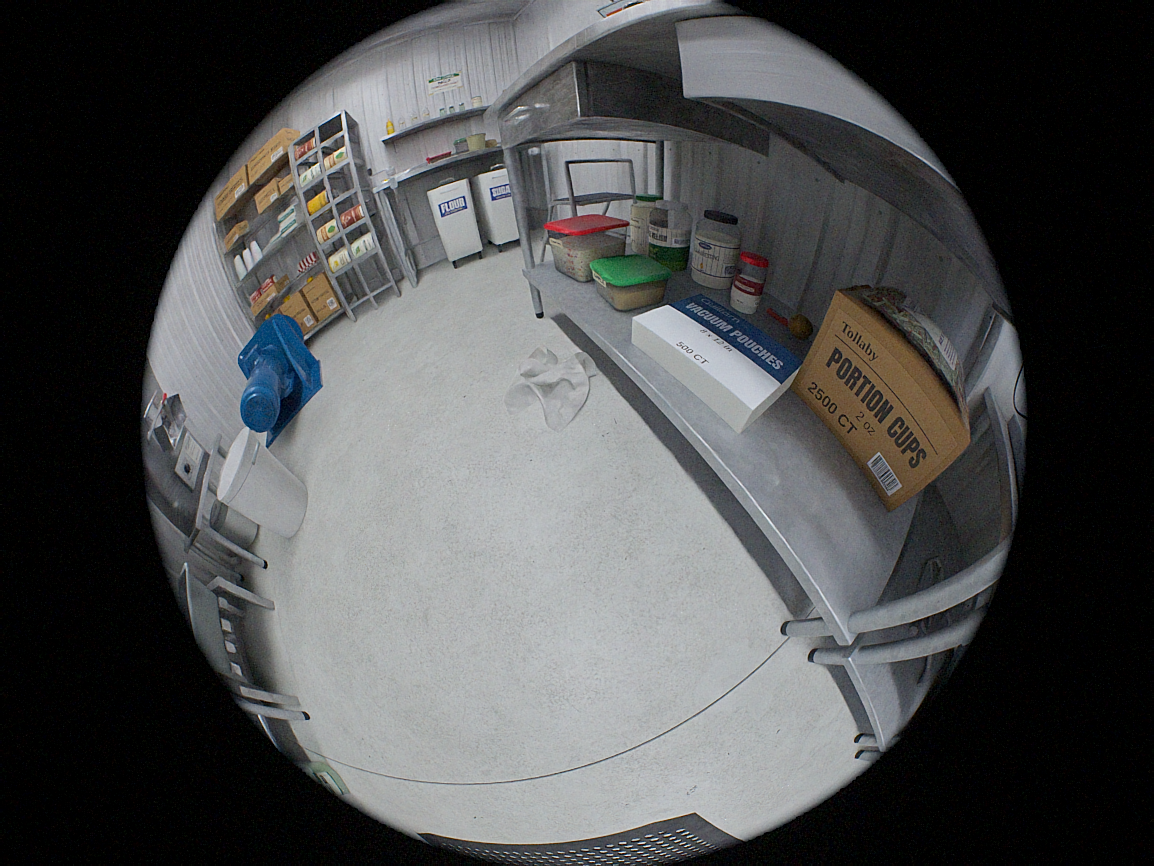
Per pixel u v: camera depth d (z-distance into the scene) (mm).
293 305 1194
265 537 559
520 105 332
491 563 578
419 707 333
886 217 243
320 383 1083
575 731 329
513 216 1660
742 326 542
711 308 589
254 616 312
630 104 253
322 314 1442
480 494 688
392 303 1598
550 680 411
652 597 511
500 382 934
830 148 119
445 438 807
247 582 397
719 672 381
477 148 1173
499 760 263
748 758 197
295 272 1230
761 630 419
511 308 1251
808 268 608
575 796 193
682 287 799
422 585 539
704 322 552
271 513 482
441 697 363
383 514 657
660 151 747
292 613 404
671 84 216
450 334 1174
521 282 1437
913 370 208
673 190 905
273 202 490
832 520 333
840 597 251
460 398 906
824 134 88
